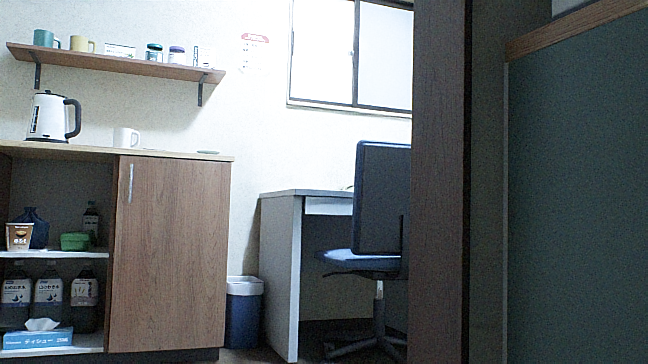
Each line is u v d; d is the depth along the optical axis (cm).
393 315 269.8
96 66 232.6
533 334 63.1
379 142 188.7
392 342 210.1
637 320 50.5
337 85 295.4
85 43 225.5
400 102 306.8
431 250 73.7
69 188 230.0
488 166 70.3
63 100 207.7
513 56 69.1
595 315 55.0
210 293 206.7
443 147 72.3
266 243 244.9
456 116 69.8
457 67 70.2
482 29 71.2
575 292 57.6
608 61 55.2
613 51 54.6
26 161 224.5
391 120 293.3
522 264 65.5
